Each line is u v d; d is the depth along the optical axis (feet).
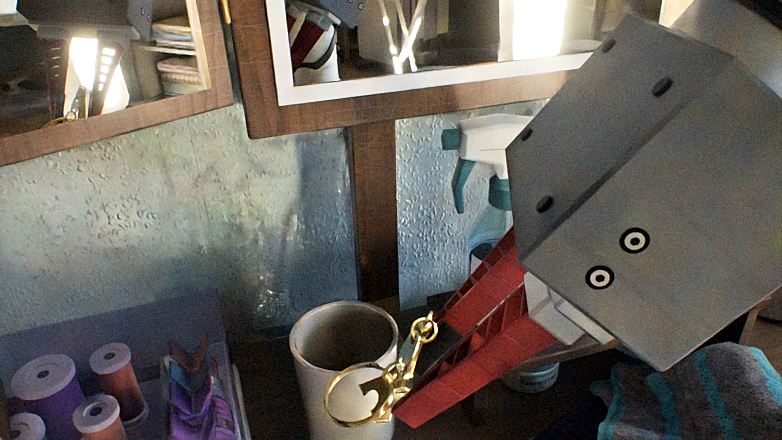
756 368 1.439
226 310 2.015
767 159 0.501
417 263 2.169
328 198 1.926
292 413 1.734
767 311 2.072
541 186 0.651
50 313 1.824
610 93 0.652
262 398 1.788
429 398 0.792
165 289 1.905
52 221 1.690
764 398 1.373
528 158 0.758
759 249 0.536
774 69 0.549
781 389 1.395
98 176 1.668
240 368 1.901
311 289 2.080
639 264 0.559
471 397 1.631
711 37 0.578
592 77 0.746
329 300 2.128
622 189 0.530
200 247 1.871
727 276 0.551
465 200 2.097
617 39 0.758
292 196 1.883
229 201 1.825
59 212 1.684
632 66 0.647
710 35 0.579
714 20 0.581
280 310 2.083
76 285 1.806
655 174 0.520
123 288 1.858
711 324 0.575
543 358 1.586
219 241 1.881
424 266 2.186
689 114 0.495
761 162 0.503
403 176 1.972
